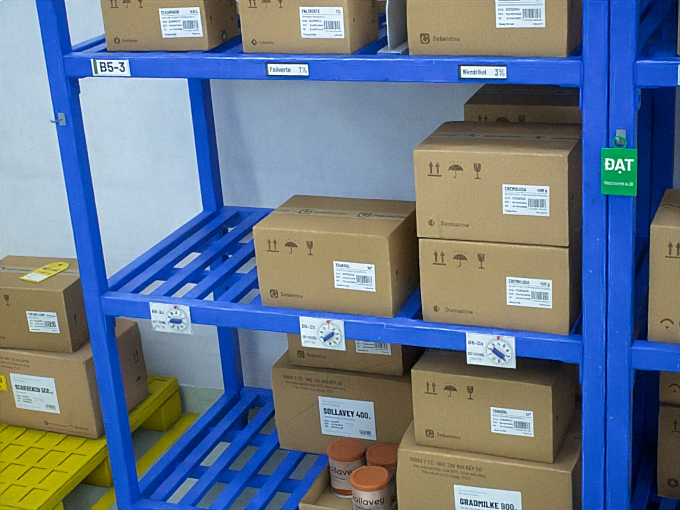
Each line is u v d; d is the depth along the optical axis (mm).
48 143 3797
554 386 2697
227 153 3570
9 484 3357
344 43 2527
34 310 3500
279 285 2806
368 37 2617
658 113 2961
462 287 2626
